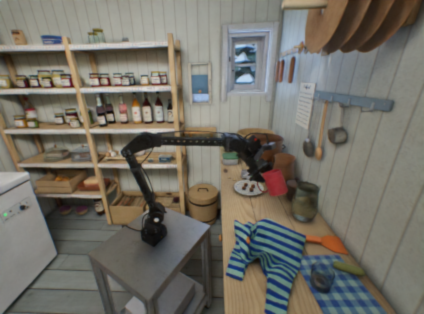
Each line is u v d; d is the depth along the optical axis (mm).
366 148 704
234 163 1590
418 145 531
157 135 842
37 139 2140
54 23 1759
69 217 2265
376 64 666
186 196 2253
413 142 543
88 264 1682
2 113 1848
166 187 2280
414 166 541
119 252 961
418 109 531
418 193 531
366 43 616
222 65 1755
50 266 1682
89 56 1793
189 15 1656
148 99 1934
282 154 1275
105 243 1017
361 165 728
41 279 1579
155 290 785
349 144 792
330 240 844
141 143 813
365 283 679
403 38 577
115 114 2014
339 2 511
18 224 1401
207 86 1838
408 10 492
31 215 1492
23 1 1720
